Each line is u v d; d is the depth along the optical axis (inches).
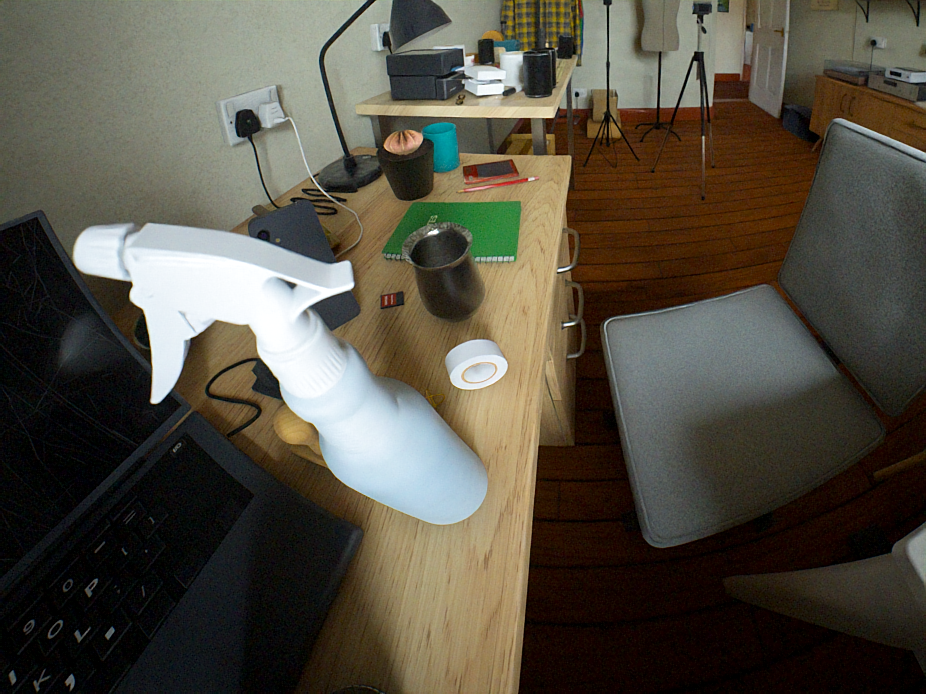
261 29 16.22
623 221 64.19
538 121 31.09
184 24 8.89
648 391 15.40
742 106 153.04
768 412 12.40
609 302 42.39
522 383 8.51
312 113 22.66
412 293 12.03
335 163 22.43
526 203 21.52
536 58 31.91
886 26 75.78
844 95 76.70
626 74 127.64
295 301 2.52
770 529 8.95
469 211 19.18
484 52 56.79
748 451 9.95
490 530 2.96
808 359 15.75
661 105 131.18
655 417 13.30
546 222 19.41
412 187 19.98
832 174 20.02
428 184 21.24
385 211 18.38
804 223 22.27
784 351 17.01
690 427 12.37
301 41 21.14
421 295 10.52
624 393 15.44
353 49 29.18
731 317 21.45
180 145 8.51
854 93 73.49
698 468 9.49
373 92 33.13
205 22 10.64
